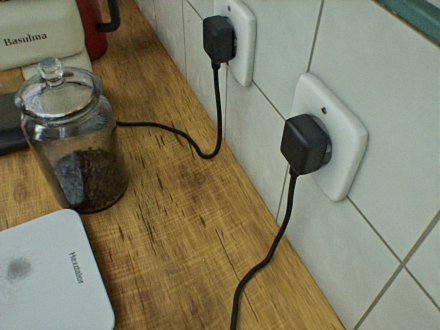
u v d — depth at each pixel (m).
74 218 0.477
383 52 0.249
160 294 0.436
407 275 0.295
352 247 0.353
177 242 0.478
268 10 0.361
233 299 0.428
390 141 0.268
